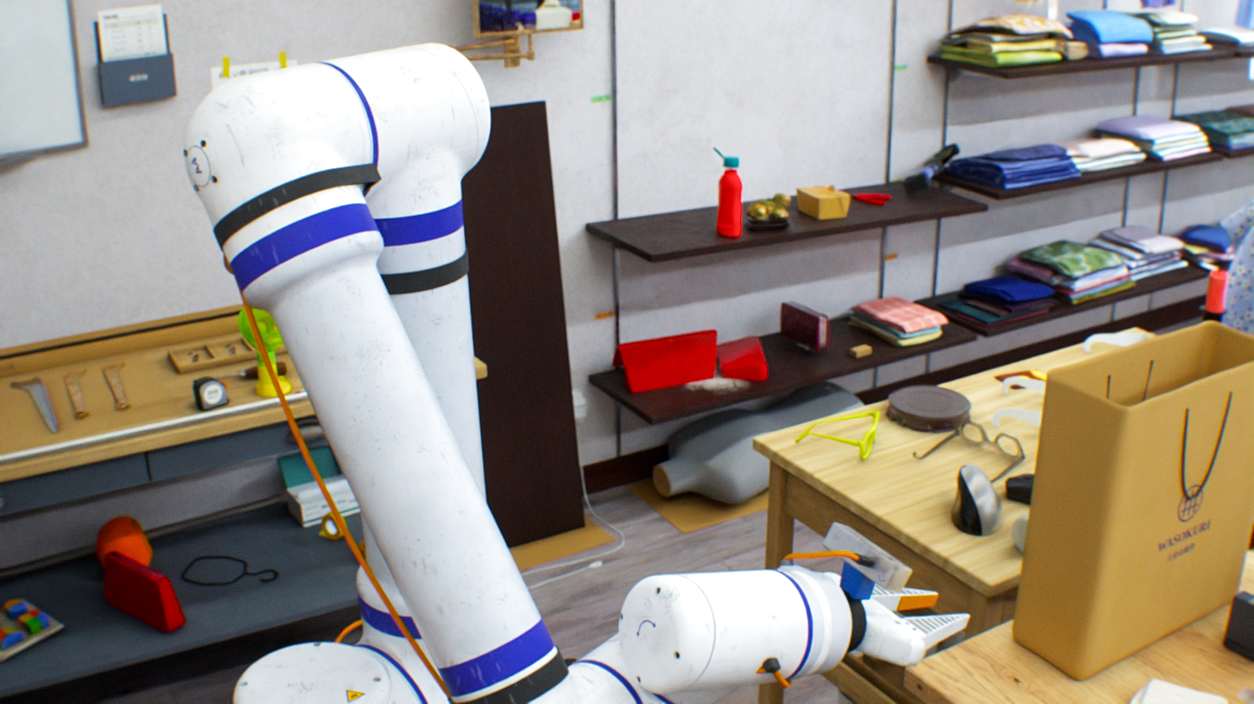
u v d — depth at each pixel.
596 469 3.828
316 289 1.038
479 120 1.195
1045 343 4.710
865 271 4.148
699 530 3.628
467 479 1.064
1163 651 1.496
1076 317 4.780
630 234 3.448
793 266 3.988
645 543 3.565
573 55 3.392
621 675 1.104
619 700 1.084
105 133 2.848
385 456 1.033
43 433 2.495
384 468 1.033
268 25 2.965
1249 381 1.441
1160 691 1.385
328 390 1.040
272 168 1.028
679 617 1.021
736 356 3.726
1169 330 5.060
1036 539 1.472
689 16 3.533
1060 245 4.400
